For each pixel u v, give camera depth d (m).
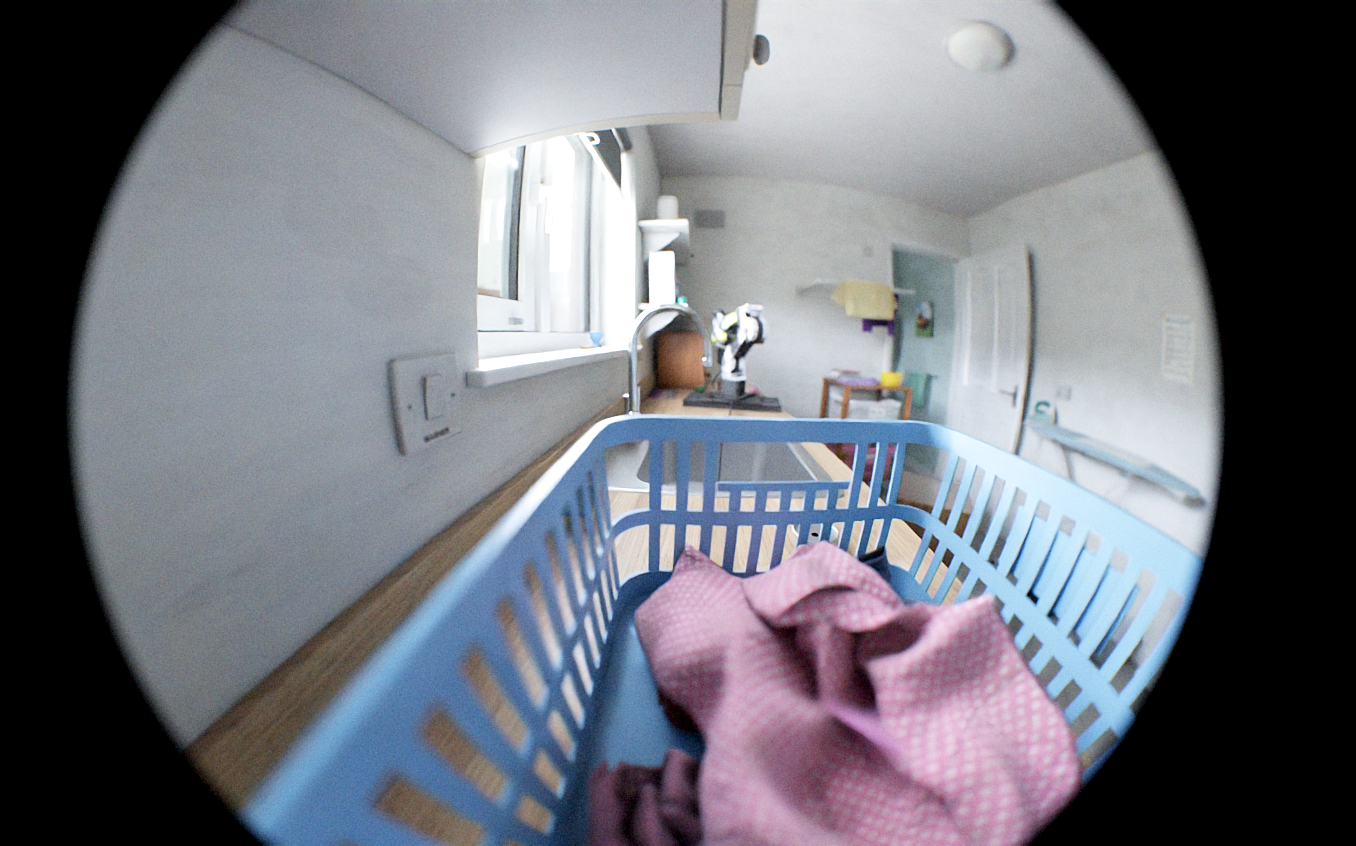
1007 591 0.137
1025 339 1.182
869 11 0.411
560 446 0.598
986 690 0.073
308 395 0.158
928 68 0.545
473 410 0.367
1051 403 1.073
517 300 0.756
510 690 0.095
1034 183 0.812
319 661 0.117
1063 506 0.105
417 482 0.274
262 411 0.121
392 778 0.093
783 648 0.166
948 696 0.085
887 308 1.591
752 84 0.996
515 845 0.075
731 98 0.213
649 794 0.103
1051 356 1.057
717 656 0.160
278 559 0.121
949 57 0.423
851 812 0.063
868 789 0.072
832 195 1.874
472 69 0.151
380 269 0.212
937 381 2.383
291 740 0.062
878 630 0.148
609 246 1.269
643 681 0.221
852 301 1.625
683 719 0.169
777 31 0.646
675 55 0.162
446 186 0.267
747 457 1.111
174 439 0.057
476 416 0.373
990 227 1.415
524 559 0.127
